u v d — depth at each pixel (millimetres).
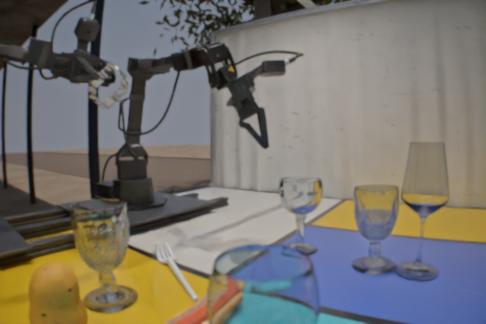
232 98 517
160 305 392
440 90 925
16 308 321
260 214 933
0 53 498
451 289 391
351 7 1070
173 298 414
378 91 1050
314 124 1195
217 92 1459
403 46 980
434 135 948
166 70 761
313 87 1186
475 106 862
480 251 517
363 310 371
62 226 692
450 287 398
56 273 274
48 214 775
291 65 1239
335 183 1158
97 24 564
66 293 273
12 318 295
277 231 755
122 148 857
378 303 384
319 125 1184
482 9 803
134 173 886
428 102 954
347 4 1050
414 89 977
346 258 561
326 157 1183
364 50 1066
